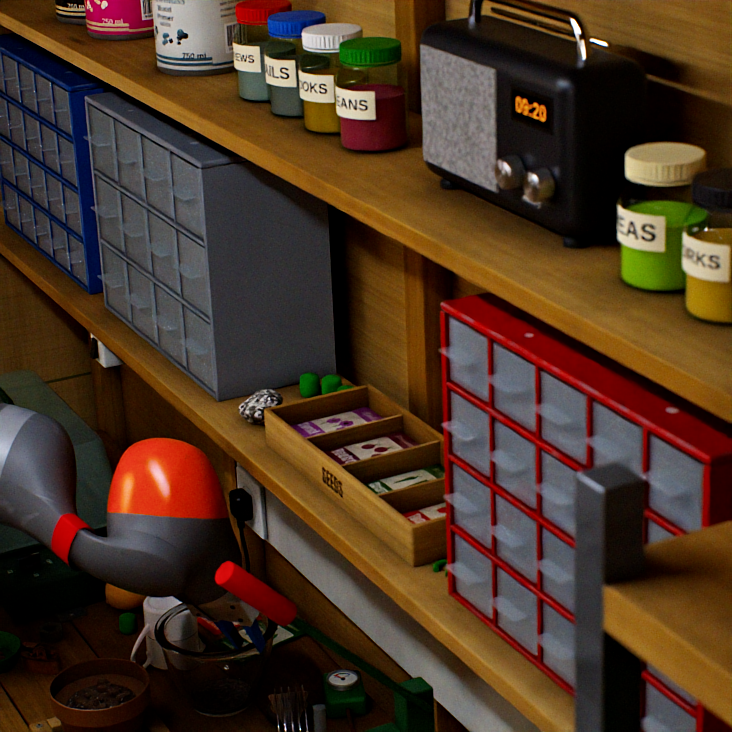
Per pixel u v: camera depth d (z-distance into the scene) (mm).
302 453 2061
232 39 2221
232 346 2261
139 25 2423
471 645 1721
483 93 1617
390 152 1877
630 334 1386
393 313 2272
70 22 2539
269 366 2294
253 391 2295
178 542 2074
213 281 2222
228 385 2276
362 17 2183
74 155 2588
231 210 2203
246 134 1964
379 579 1863
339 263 2382
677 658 1021
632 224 1450
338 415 2163
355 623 2462
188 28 2199
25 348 3252
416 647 2303
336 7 2238
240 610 2225
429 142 1724
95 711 2267
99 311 2594
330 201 1782
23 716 2458
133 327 2515
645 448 1448
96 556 2078
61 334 3275
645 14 1683
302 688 2307
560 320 1449
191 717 2437
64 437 2152
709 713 1453
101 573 2093
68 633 2653
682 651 1015
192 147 2230
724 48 1592
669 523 1440
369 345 2352
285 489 2044
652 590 1067
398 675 2485
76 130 2572
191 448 2107
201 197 2184
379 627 2393
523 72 1559
